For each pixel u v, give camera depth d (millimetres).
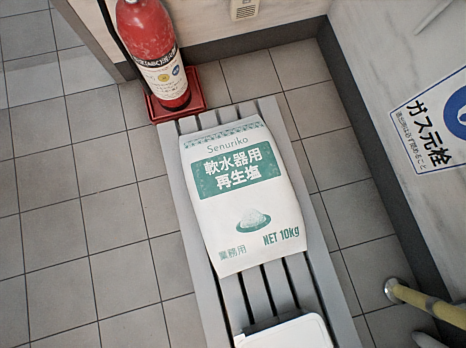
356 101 760
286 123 819
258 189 624
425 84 527
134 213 755
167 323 691
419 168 598
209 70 859
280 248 631
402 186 669
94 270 720
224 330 634
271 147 657
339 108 831
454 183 524
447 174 534
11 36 884
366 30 647
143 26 469
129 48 525
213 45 791
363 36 662
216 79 852
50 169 783
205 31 725
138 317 694
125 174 780
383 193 751
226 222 608
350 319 641
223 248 602
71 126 814
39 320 693
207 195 621
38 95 837
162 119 800
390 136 662
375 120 702
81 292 708
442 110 506
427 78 520
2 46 875
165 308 699
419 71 533
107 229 745
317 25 833
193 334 686
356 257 730
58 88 843
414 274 717
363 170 786
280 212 611
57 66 861
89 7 564
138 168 785
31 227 745
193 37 735
